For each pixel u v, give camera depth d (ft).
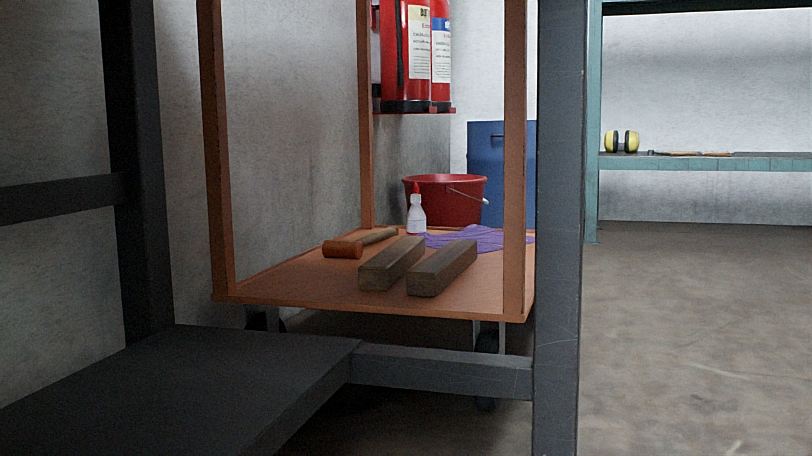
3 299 2.590
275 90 4.680
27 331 2.705
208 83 3.380
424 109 6.369
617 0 7.231
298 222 5.092
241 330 2.993
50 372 2.826
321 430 3.205
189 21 3.698
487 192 8.310
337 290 3.700
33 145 2.709
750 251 7.108
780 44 8.415
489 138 8.191
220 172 3.440
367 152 5.571
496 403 3.305
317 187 5.405
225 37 4.051
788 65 8.426
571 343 2.451
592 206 7.624
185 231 3.726
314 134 5.320
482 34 9.445
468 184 6.690
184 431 2.024
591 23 7.329
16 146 2.629
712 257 6.850
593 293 5.565
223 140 3.454
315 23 5.273
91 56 3.002
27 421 2.097
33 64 2.694
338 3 5.701
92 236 3.044
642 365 3.955
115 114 2.853
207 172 3.459
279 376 2.452
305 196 5.196
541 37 2.318
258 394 2.293
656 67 8.872
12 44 2.593
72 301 2.937
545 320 2.465
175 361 2.617
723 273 6.163
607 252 7.191
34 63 2.699
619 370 3.886
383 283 3.658
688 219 9.048
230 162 4.151
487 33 9.424
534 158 8.091
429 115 8.665
